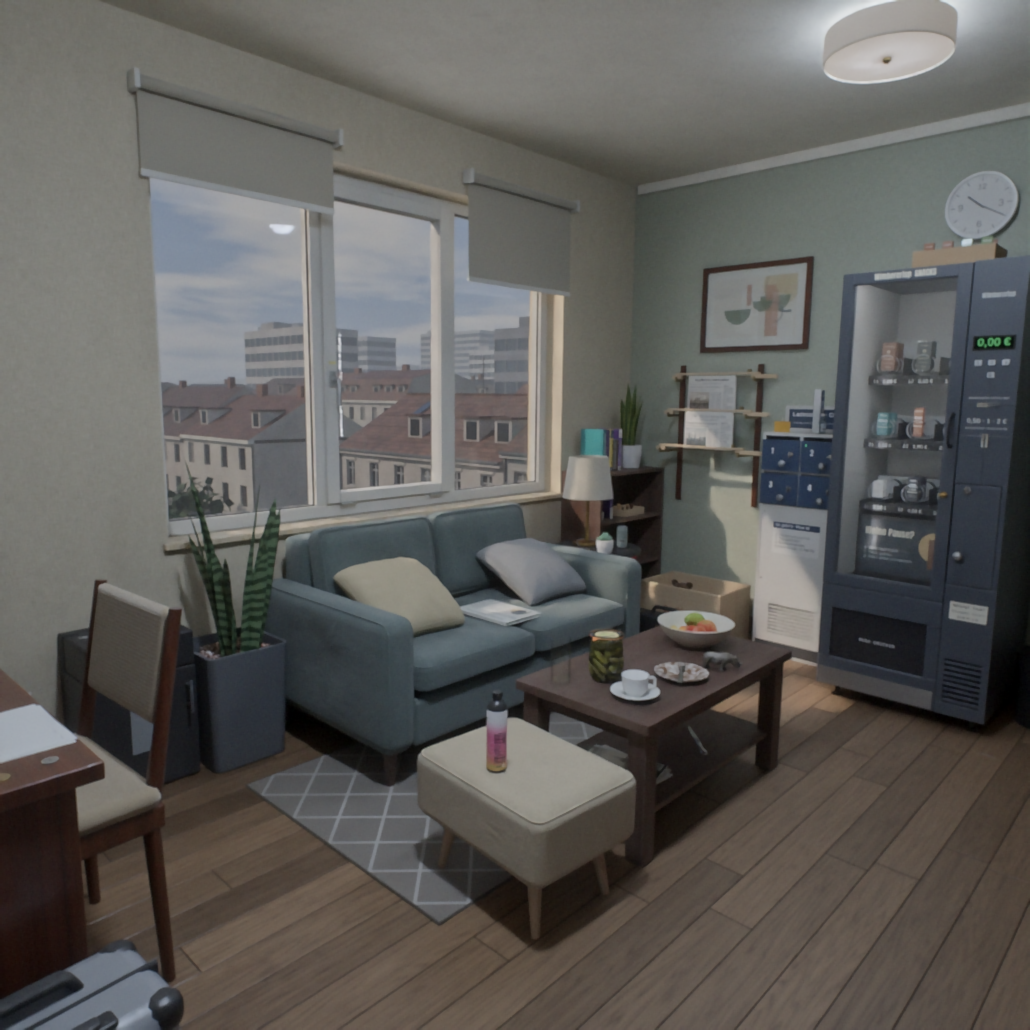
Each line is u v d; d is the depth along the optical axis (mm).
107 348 2598
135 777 1719
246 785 2616
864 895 2077
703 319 4362
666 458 4647
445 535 3384
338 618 2635
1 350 2381
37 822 1169
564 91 3168
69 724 2580
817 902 2046
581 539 4067
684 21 2568
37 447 2479
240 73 2825
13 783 1149
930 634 3108
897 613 3187
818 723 3174
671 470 4631
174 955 1830
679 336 4505
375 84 3115
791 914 1997
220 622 2727
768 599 3992
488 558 3416
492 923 1953
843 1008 1691
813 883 2126
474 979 1764
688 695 2313
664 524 4702
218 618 2720
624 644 2783
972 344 2907
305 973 1777
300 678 2846
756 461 4232
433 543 3353
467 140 3632
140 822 1659
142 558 2754
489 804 1896
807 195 3923
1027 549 3269
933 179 3528
